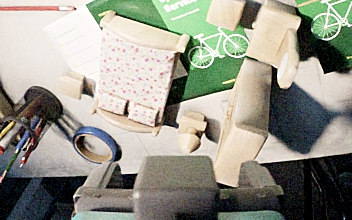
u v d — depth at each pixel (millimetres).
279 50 381
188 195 118
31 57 564
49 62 561
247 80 425
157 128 542
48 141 712
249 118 373
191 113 550
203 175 129
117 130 631
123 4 459
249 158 375
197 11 441
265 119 377
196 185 121
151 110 519
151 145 636
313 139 535
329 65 412
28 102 570
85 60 540
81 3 472
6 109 638
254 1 414
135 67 478
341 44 389
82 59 540
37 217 2167
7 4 501
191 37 469
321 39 392
